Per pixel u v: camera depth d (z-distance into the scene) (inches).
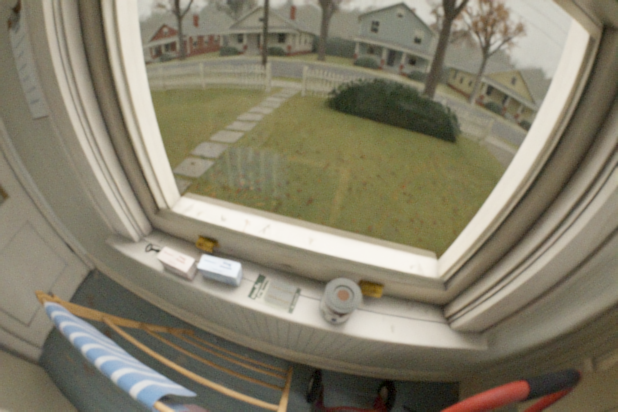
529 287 9.67
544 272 8.41
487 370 31.12
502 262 11.62
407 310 17.71
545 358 18.69
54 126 9.84
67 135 10.68
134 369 11.07
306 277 19.76
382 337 15.91
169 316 46.34
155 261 18.82
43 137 13.16
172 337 42.74
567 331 14.51
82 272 45.83
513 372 24.54
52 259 34.91
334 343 28.04
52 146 13.77
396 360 30.21
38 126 12.04
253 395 36.60
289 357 43.11
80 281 44.98
